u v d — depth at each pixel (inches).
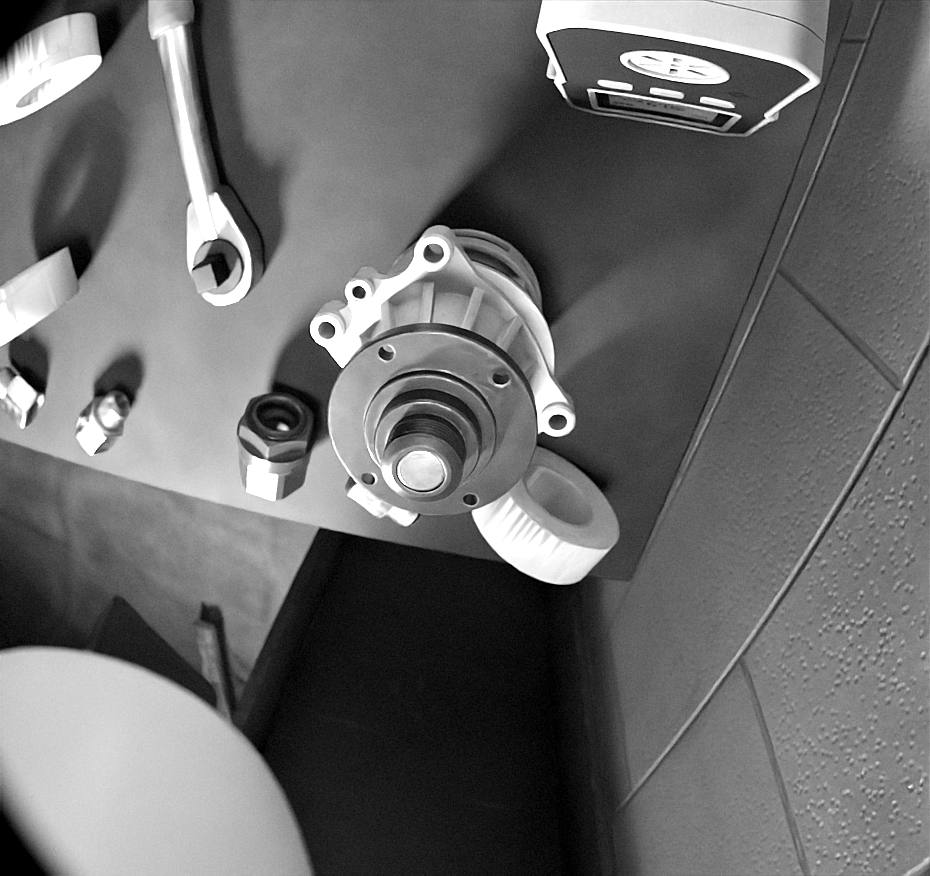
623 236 11.25
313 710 21.65
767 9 4.59
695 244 11.45
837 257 15.83
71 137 8.33
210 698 2.74
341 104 9.36
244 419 10.91
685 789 16.75
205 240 9.57
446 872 17.95
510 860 19.20
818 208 17.21
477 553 14.69
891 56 14.12
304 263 10.78
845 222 15.68
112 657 2.13
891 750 9.95
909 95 13.26
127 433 12.03
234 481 13.02
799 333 17.11
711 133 9.54
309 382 12.03
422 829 19.15
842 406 14.49
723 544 18.75
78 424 10.89
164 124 8.81
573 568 11.69
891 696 10.48
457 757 22.38
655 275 11.70
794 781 12.33
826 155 17.16
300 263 10.77
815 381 15.86
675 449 13.73
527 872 18.96
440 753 22.26
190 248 9.63
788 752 12.92
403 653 25.78
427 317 8.18
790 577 14.96
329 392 12.20
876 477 12.71
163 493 57.76
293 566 64.31
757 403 18.70
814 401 15.73
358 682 23.64
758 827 12.91
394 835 18.52
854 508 13.21
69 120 8.12
